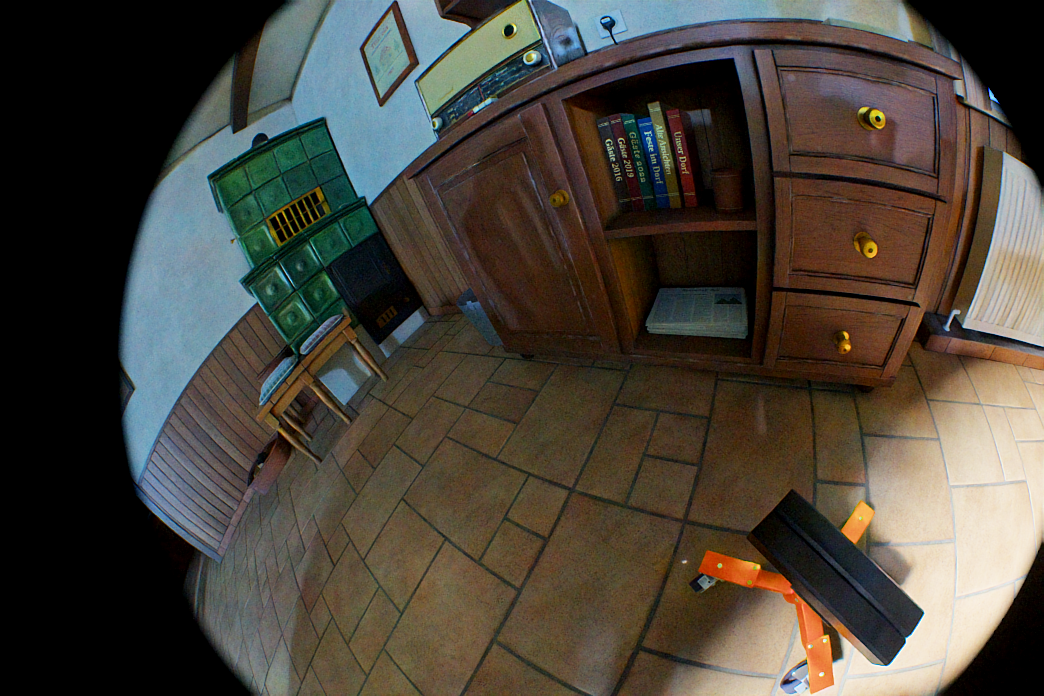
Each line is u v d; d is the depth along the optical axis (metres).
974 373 0.379
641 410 0.775
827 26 0.106
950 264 0.402
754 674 0.243
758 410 0.656
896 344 0.396
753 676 0.240
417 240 1.391
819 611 0.189
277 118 0.669
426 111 0.536
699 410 0.717
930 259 0.254
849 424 0.524
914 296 0.316
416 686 0.284
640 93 0.548
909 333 0.363
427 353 1.466
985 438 0.258
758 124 0.300
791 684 0.176
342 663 0.281
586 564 0.504
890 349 0.414
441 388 1.148
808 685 0.154
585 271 0.643
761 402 0.670
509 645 0.383
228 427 0.849
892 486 0.371
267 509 0.823
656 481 0.608
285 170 0.755
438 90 0.482
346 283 1.296
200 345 0.633
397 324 1.690
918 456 0.373
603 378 0.912
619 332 0.771
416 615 0.441
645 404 0.786
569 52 0.413
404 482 0.793
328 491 0.839
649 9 0.351
